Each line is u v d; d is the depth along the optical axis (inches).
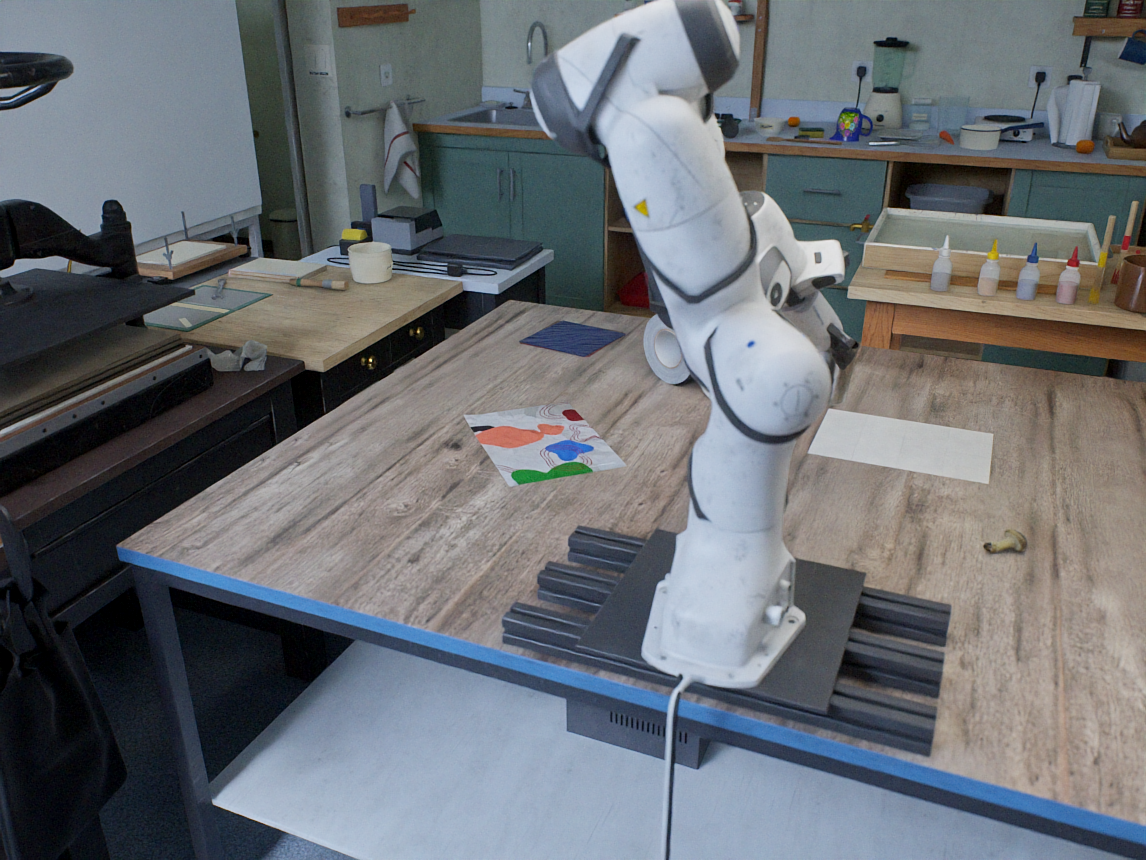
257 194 135.29
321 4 148.32
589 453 68.37
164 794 79.20
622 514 60.75
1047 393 78.00
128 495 67.07
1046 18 156.41
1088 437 70.66
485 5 189.56
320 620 53.60
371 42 159.17
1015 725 43.74
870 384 79.74
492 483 64.44
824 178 153.10
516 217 175.37
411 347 100.41
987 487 63.85
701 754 69.41
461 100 188.99
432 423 72.99
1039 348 87.12
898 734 42.32
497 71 193.79
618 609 48.60
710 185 37.69
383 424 72.84
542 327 92.58
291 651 90.81
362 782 68.27
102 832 69.68
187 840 75.01
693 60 38.07
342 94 154.20
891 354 85.95
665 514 60.74
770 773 68.98
